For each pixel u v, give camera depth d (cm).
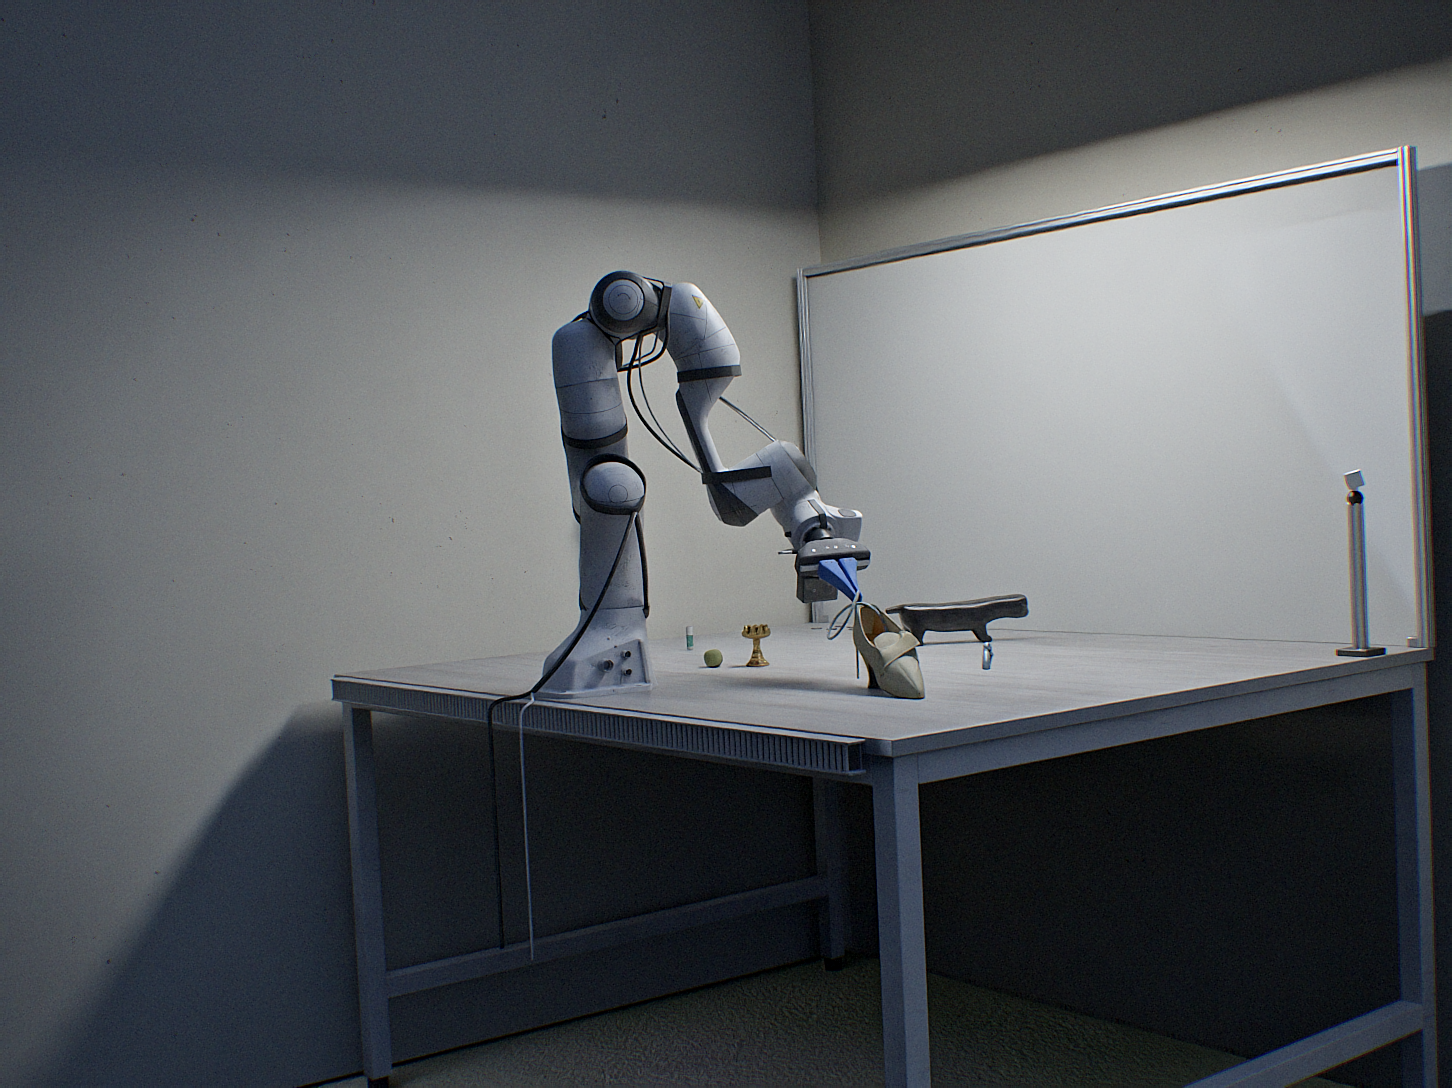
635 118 407.6
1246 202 328.6
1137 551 353.7
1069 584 368.4
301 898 356.7
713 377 297.0
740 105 426.2
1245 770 345.7
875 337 411.3
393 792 369.4
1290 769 337.3
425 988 359.5
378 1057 352.8
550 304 393.4
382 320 368.6
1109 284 355.6
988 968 406.6
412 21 373.2
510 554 386.8
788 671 316.2
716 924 420.0
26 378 324.8
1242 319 330.8
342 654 362.7
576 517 306.8
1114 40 362.0
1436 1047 305.2
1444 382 307.1
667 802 411.7
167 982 339.9
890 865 226.6
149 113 339.0
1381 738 321.0
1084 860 381.1
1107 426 358.0
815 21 437.5
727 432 423.1
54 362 327.9
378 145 368.3
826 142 436.7
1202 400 339.1
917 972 227.5
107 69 334.1
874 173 423.2
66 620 328.9
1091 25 366.6
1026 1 380.8
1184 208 339.9
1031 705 251.5
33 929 324.7
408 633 371.8
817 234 440.5
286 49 356.0
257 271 352.1
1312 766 333.2
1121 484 356.0
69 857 328.8
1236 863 348.6
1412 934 303.5
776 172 432.8
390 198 369.9
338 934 361.5
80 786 330.2
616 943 388.7
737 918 423.8
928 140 407.7
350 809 352.9
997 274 379.7
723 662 339.3
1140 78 357.1
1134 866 369.8
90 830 331.2
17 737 323.3
